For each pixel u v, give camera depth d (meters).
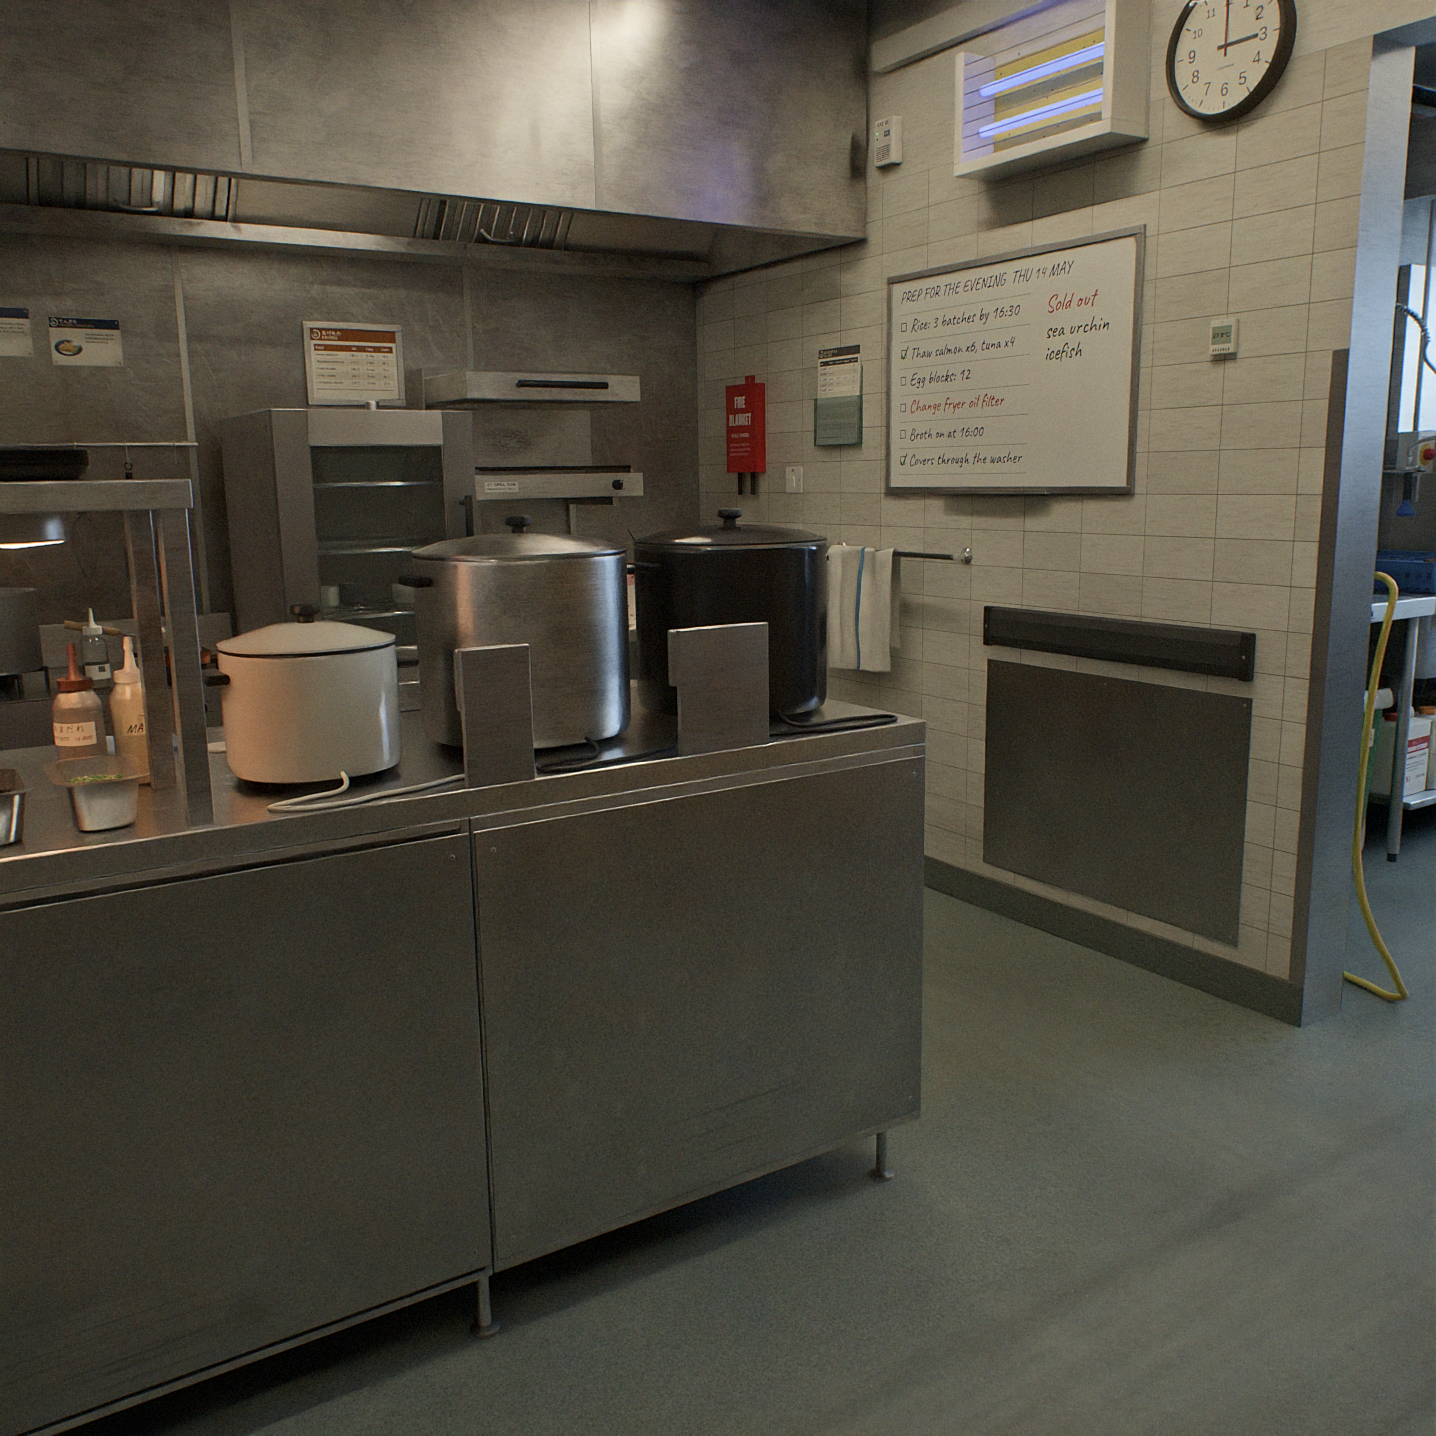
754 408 4.407
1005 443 3.512
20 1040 1.497
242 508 3.700
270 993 1.648
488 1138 1.855
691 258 4.533
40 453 1.443
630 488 4.215
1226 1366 1.847
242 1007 1.631
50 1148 1.532
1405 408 4.848
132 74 2.771
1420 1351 1.872
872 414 3.967
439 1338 1.937
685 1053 2.016
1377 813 4.752
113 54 2.746
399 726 1.858
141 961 1.557
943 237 3.626
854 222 3.835
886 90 3.752
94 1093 1.550
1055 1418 1.752
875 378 3.937
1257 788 2.981
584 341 4.508
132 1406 1.805
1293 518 2.828
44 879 1.489
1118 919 3.374
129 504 1.483
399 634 4.167
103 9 2.724
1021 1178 2.347
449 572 1.917
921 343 3.743
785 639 2.159
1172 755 3.167
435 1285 1.849
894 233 3.793
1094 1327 1.936
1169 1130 2.507
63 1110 1.534
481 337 4.306
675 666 1.941
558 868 1.846
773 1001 2.097
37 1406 1.568
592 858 1.874
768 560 2.119
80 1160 1.553
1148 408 3.114
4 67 2.646
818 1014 2.153
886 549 3.872
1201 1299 1.997
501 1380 1.845
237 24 2.865
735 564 2.106
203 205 3.641
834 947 2.150
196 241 3.726
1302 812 2.889
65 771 1.668
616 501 4.284
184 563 1.538
